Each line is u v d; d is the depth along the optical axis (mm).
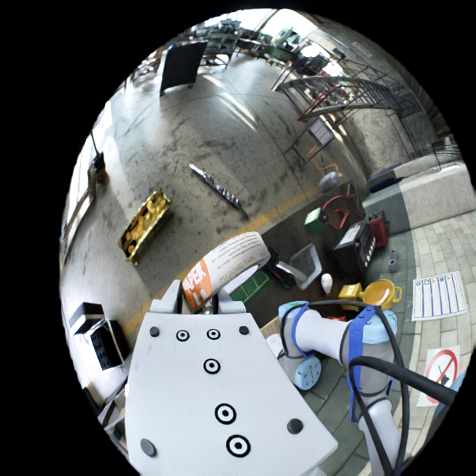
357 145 4311
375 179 3487
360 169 3917
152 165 918
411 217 827
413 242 749
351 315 794
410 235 839
